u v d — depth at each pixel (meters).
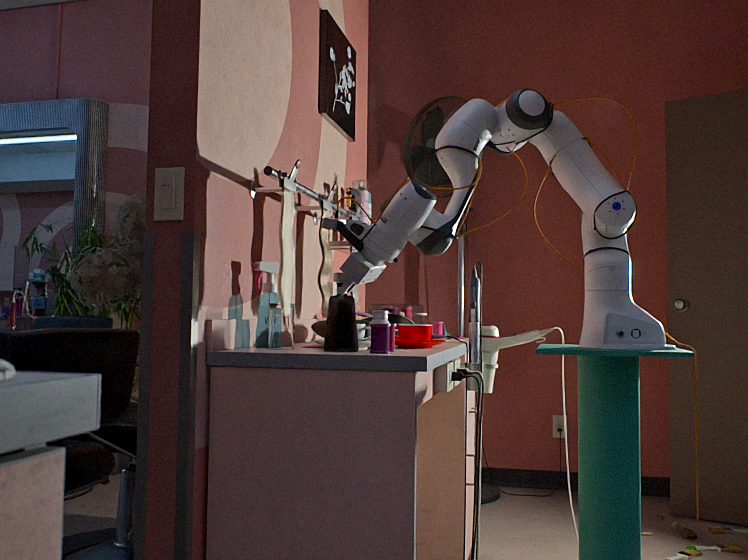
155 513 1.431
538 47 3.915
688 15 3.737
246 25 1.715
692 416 3.218
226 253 1.602
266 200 1.839
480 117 1.640
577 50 3.863
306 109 2.159
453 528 2.307
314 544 1.417
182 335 1.441
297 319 2.034
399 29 4.114
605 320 1.619
